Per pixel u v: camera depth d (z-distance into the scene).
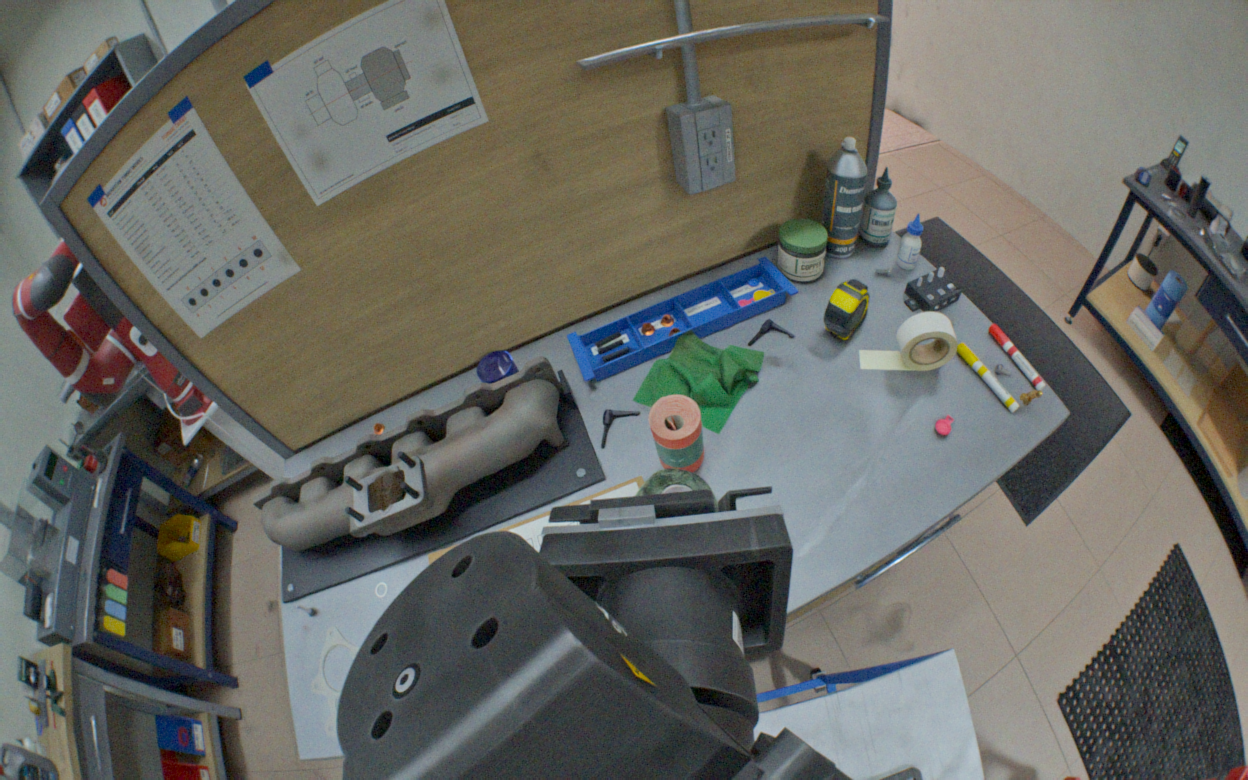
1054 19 1.249
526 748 0.056
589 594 0.198
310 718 0.455
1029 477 1.274
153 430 1.780
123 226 0.333
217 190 0.389
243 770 1.045
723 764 0.074
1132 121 1.144
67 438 1.096
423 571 0.106
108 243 0.331
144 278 0.396
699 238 0.752
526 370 0.607
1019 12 1.430
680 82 0.537
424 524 0.605
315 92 0.376
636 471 0.609
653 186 0.648
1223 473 0.798
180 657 1.137
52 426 1.003
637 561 0.168
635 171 0.620
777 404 0.628
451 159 0.510
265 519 0.554
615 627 0.092
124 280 0.377
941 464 0.528
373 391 0.725
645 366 0.705
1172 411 1.068
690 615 0.148
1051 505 1.200
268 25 0.292
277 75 0.339
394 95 0.422
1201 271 1.059
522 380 0.617
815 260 0.709
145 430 1.712
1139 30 0.791
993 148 2.191
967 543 1.225
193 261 0.428
